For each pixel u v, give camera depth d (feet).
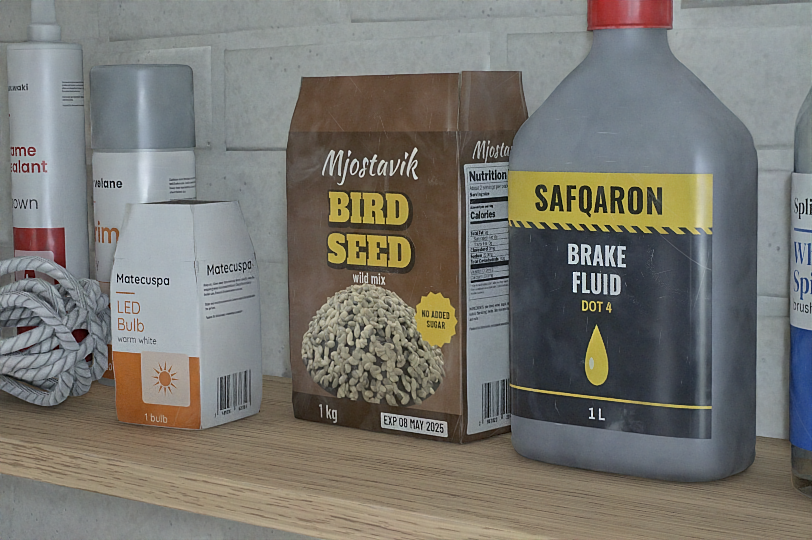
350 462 2.671
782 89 2.768
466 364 2.783
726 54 2.827
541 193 2.582
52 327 3.079
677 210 2.438
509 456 2.699
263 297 3.570
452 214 2.756
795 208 2.358
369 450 2.762
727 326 2.456
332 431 2.928
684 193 2.432
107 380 3.446
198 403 2.936
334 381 2.966
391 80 2.846
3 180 4.084
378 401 2.900
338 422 2.969
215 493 2.583
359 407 2.932
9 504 4.193
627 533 2.205
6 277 4.127
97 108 3.396
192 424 2.950
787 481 2.492
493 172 2.804
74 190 3.653
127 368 3.005
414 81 2.813
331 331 2.959
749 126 2.812
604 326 2.528
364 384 2.918
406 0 3.249
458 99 2.756
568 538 2.185
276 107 3.488
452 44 3.186
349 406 2.947
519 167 2.614
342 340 2.943
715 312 2.444
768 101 2.786
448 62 3.195
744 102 2.814
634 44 2.511
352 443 2.821
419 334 2.825
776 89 2.775
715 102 2.498
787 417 2.811
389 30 3.295
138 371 2.992
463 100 2.750
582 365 2.559
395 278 2.848
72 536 4.039
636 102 2.490
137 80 3.355
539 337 2.608
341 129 2.906
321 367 2.984
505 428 2.870
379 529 2.377
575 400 2.573
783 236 2.788
